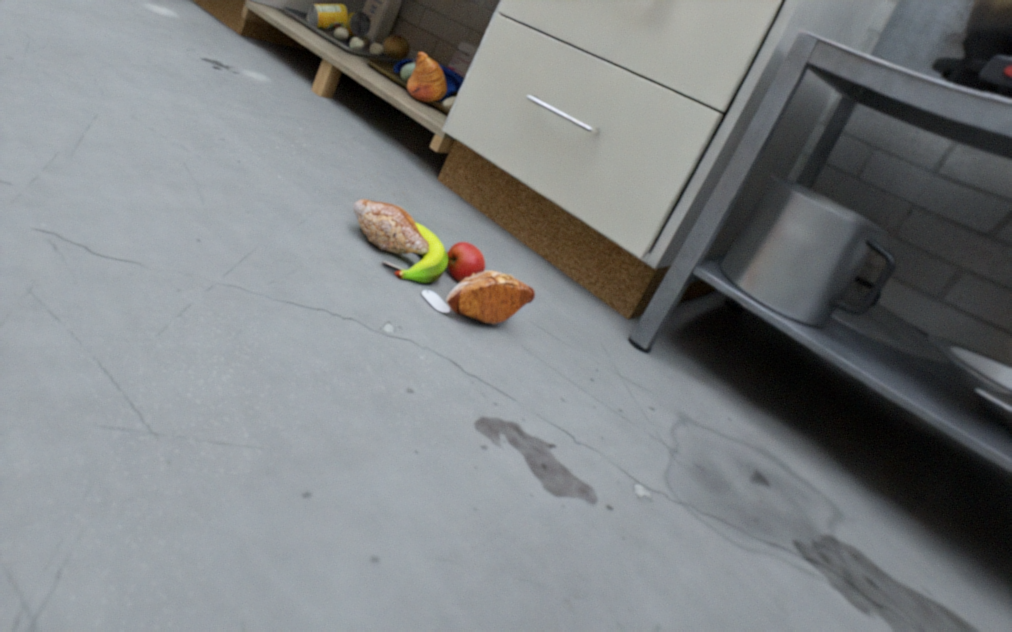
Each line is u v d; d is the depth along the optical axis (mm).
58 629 381
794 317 958
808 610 652
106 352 615
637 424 855
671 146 1088
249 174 1124
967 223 1244
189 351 662
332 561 497
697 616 579
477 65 1375
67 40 1411
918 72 1304
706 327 1288
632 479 737
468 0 2157
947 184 1267
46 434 502
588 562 591
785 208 975
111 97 1209
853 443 1039
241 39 2077
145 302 706
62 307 648
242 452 568
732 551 678
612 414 857
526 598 528
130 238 808
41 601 390
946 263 1258
